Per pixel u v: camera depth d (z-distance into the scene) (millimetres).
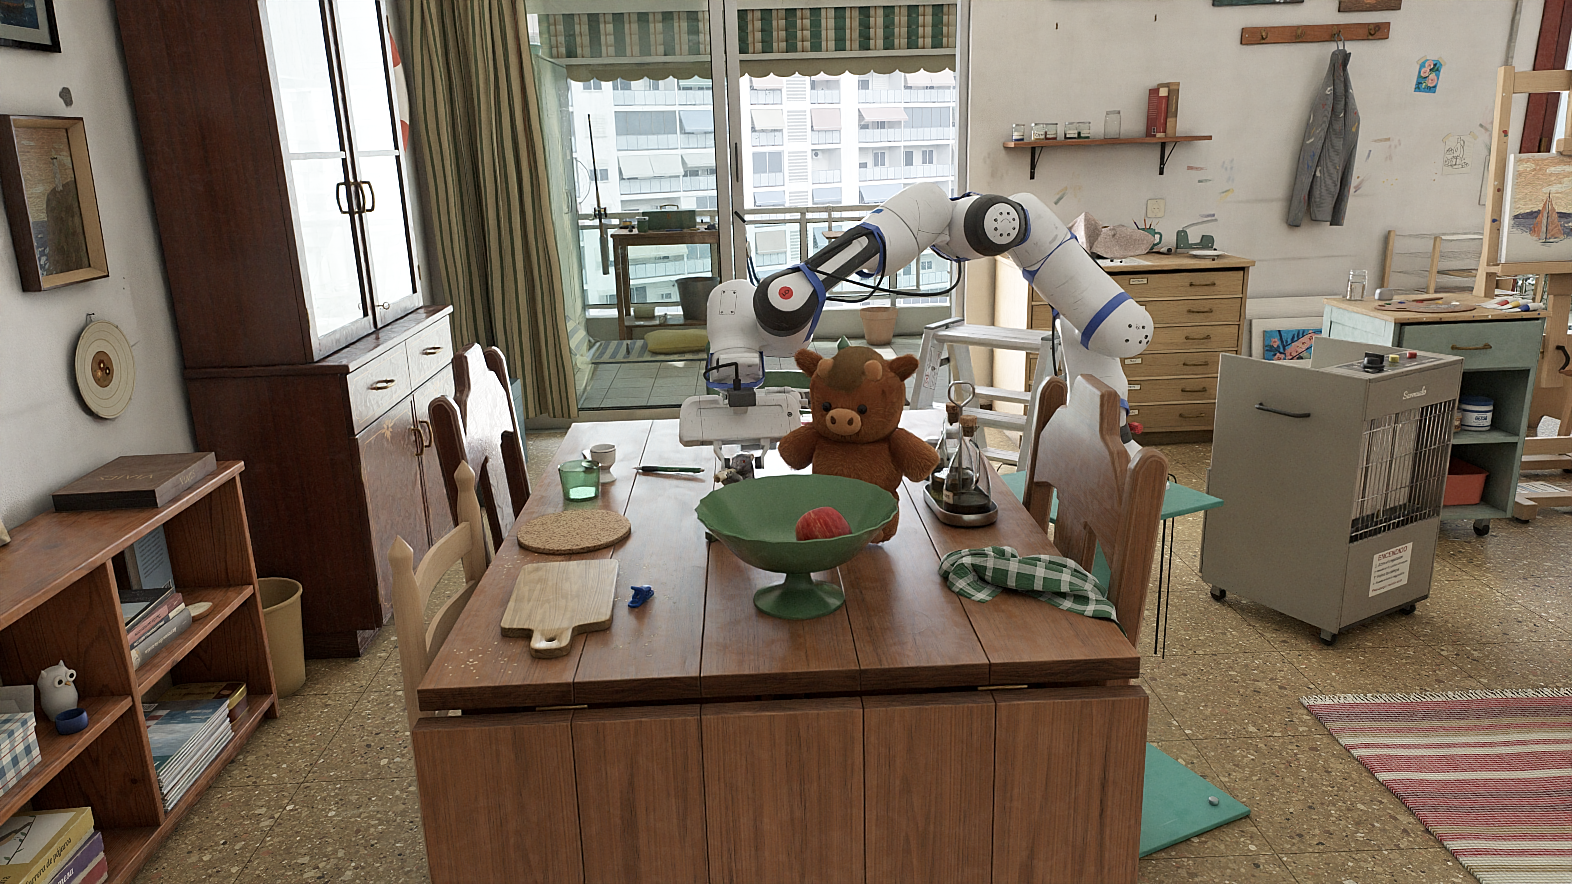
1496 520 3720
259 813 2280
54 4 2314
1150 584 3276
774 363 6635
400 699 2726
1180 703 2600
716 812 1260
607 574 1511
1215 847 2083
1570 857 2032
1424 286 5153
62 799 2108
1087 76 4827
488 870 1268
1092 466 1516
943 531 1676
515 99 4610
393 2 4577
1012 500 1807
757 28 6981
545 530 1702
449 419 1756
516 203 4747
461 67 4634
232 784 2388
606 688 1248
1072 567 1454
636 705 1321
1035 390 3087
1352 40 4834
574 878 1276
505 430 2133
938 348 3361
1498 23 4841
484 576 1554
